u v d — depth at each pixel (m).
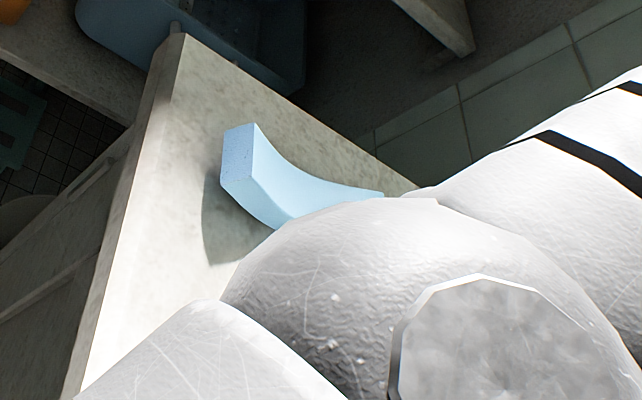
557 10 0.523
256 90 0.245
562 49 0.493
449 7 0.583
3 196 1.062
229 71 0.239
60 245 0.286
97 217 0.253
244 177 0.184
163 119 0.204
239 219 0.204
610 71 0.446
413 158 0.587
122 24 0.722
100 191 0.268
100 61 0.780
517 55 0.532
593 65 0.461
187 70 0.223
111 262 0.172
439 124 0.577
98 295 0.169
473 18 0.613
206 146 0.210
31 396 0.238
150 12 0.696
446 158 0.549
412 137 0.602
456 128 0.555
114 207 0.194
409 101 0.641
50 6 0.769
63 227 0.297
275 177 0.200
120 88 0.781
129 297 0.163
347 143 0.271
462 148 0.538
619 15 0.461
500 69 0.542
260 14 1.011
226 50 0.727
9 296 0.333
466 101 0.560
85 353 0.157
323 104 0.792
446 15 0.566
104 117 1.295
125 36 0.740
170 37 0.233
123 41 0.748
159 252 0.176
